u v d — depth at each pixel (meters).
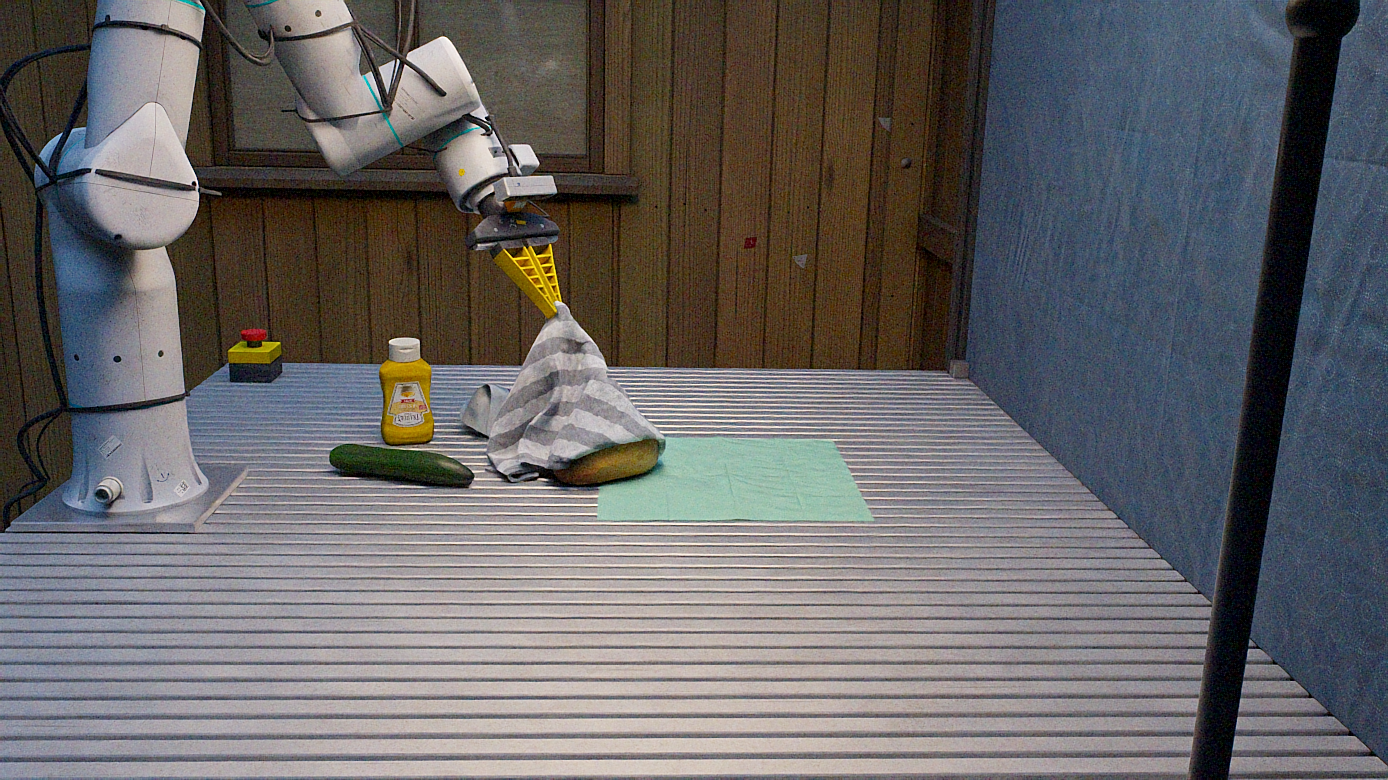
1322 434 1.066
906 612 1.223
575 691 1.054
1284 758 0.977
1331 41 0.504
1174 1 1.365
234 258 2.891
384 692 1.045
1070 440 1.667
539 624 1.178
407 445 1.712
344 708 1.017
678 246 2.933
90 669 1.071
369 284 2.924
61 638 1.127
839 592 1.274
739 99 2.849
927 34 2.820
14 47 2.749
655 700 1.042
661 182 2.891
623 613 1.206
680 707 1.032
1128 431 1.476
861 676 1.093
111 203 1.262
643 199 2.899
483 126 1.613
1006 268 1.956
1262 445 0.548
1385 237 0.981
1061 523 1.475
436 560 1.322
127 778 0.914
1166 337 1.376
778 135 2.875
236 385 2.000
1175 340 1.353
